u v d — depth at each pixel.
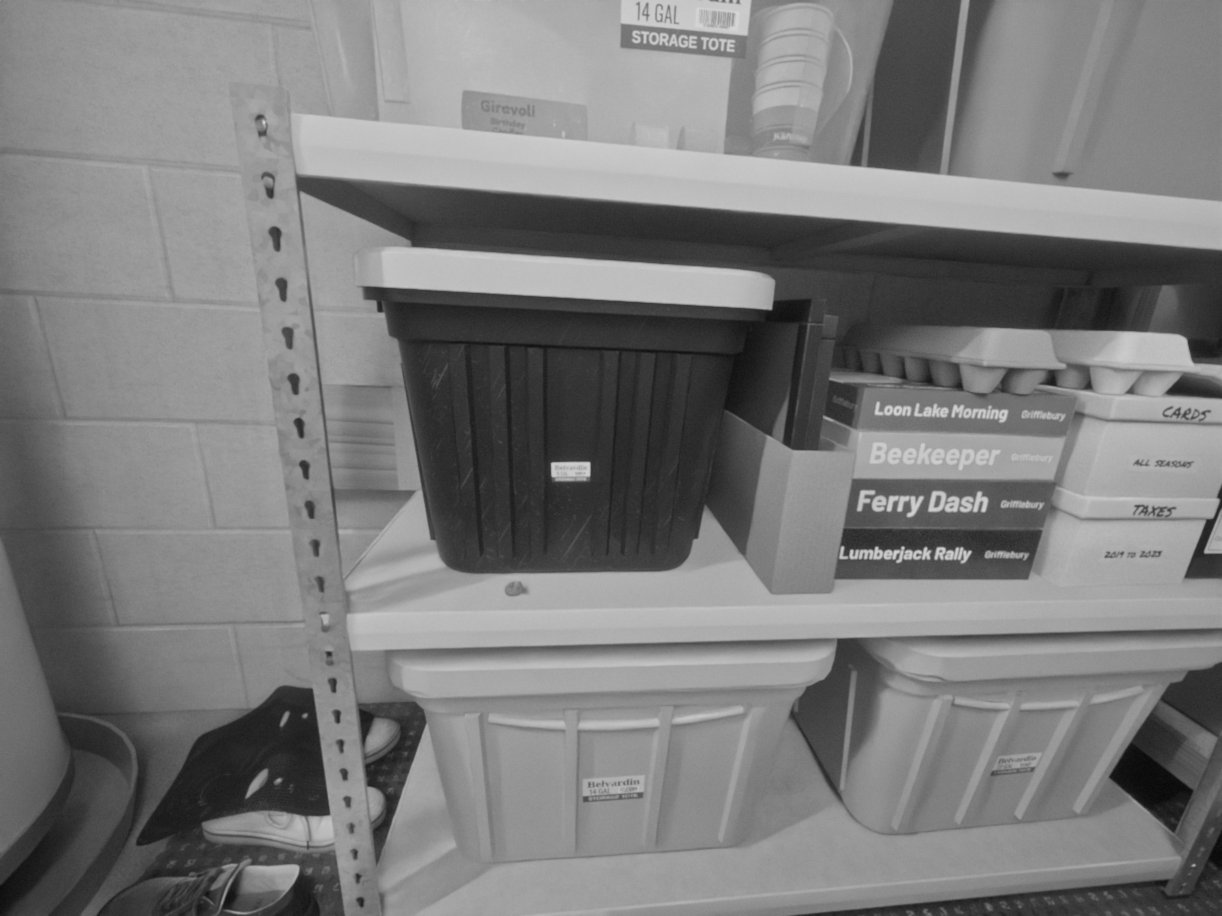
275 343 0.414
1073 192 0.457
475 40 0.485
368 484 0.819
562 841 0.679
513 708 0.582
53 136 0.735
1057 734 0.708
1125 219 0.468
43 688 0.721
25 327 0.797
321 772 0.817
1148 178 0.520
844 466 0.536
